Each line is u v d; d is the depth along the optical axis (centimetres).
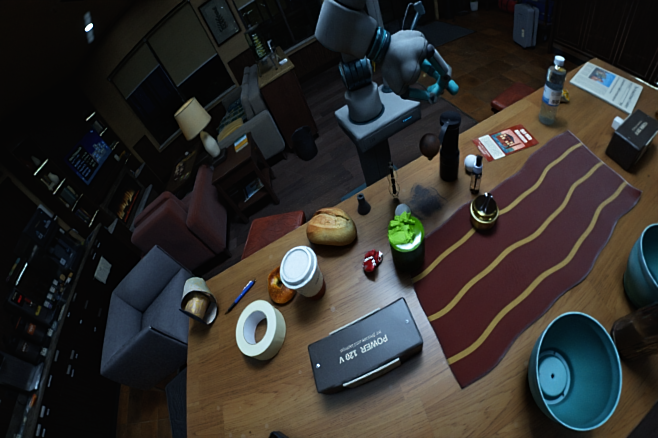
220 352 58.7
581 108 49.3
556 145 48.1
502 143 57.6
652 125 26.9
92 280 195.8
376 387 40.6
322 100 326.2
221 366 56.0
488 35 270.5
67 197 218.9
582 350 23.0
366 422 37.5
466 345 37.4
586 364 21.7
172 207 165.1
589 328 21.6
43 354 118.8
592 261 30.7
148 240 169.9
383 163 108.9
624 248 27.2
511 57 219.7
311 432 39.8
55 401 105.5
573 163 43.1
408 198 62.1
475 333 37.7
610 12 97.9
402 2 497.7
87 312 175.6
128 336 130.1
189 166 294.8
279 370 50.1
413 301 47.1
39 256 149.7
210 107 379.1
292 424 42.0
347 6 31.9
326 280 58.8
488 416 29.0
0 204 126.4
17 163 145.0
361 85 84.0
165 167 416.9
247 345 51.3
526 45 211.2
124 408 163.9
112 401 160.4
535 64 195.4
